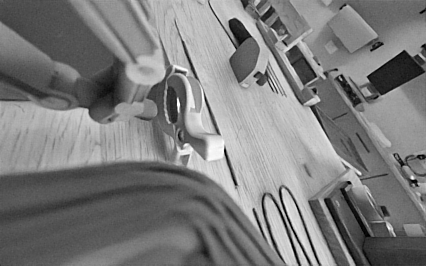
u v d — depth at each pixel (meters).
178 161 0.140
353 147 1.170
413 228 0.243
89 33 0.145
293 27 0.735
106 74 0.086
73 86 0.076
